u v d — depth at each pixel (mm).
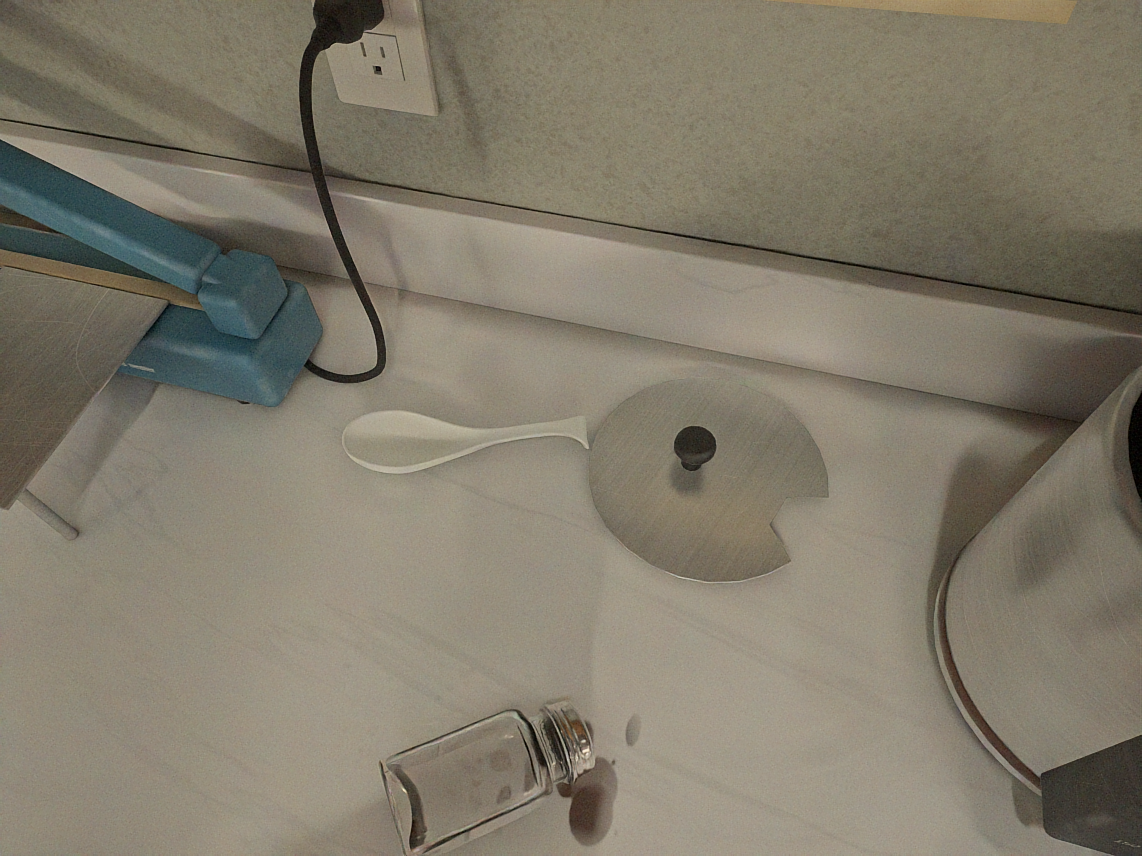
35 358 495
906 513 493
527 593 468
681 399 539
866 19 377
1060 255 452
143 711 432
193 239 485
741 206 486
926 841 388
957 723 420
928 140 418
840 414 538
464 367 570
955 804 397
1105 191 414
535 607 462
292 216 580
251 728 426
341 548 488
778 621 454
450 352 578
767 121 435
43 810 405
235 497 510
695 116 444
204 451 532
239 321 488
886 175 441
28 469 446
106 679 443
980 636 381
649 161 478
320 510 503
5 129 600
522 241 535
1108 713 314
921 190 443
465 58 455
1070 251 448
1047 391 514
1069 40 360
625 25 413
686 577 463
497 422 541
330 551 486
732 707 427
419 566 479
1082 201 422
